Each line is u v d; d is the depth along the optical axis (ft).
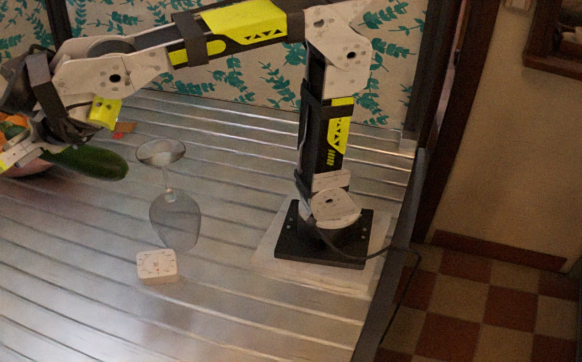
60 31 3.760
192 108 3.844
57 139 1.699
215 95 3.942
